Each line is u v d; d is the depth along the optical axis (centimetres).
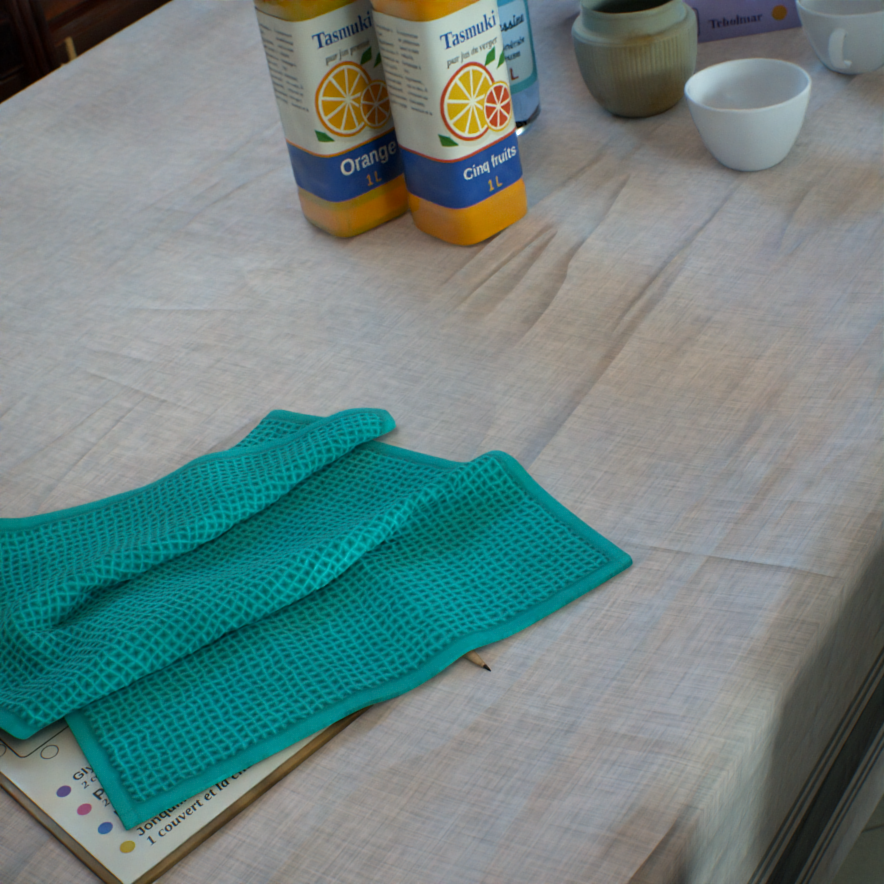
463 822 71.4
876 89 127.0
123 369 110.5
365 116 116.0
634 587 82.4
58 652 84.3
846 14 133.0
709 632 77.2
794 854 89.0
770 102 121.3
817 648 76.7
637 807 68.6
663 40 122.7
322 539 88.0
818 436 88.8
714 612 78.5
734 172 119.2
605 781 70.7
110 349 113.1
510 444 95.7
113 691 82.4
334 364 106.4
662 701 74.0
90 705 81.8
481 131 112.1
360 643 83.1
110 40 159.2
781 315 101.7
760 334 100.4
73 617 87.7
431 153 112.6
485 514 90.1
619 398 97.7
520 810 70.9
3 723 80.1
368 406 101.6
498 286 111.1
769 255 108.4
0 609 90.3
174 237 125.8
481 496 91.0
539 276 111.3
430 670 80.3
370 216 120.0
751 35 139.9
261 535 92.0
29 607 85.9
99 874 72.9
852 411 89.8
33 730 80.5
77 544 94.3
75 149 142.9
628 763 71.2
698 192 117.5
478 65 109.6
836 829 95.7
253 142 138.3
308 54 111.4
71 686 80.8
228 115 144.2
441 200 114.7
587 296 108.0
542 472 92.9
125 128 145.2
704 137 117.9
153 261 123.1
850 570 77.9
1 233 131.9
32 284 123.5
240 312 114.2
